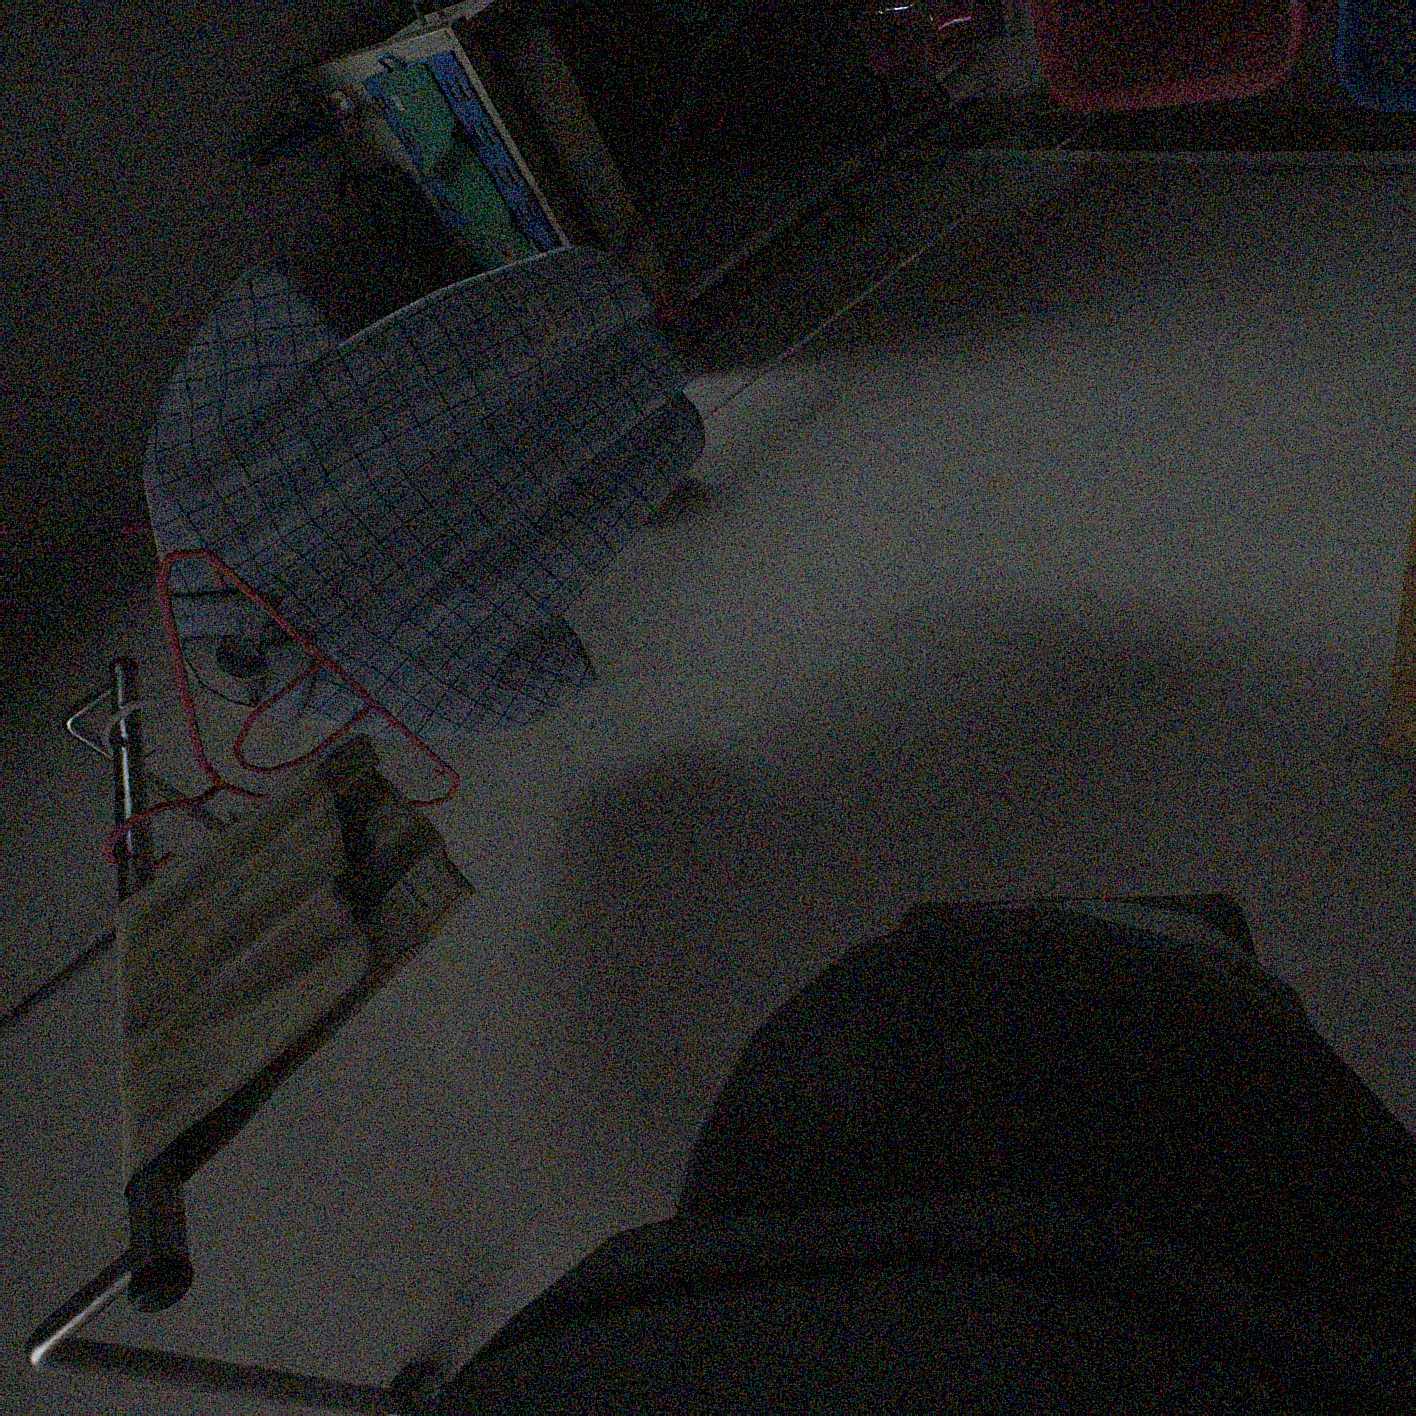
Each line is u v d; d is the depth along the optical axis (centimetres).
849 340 140.9
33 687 195.0
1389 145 112.9
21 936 132.6
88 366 232.7
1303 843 66.0
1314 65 121.5
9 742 181.1
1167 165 134.2
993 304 130.1
